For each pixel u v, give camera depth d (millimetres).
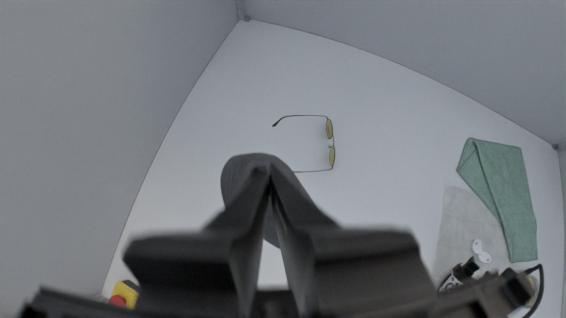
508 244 481
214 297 53
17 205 220
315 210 82
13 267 218
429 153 585
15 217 218
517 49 423
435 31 518
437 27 504
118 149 424
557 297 423
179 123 601
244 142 585
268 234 207
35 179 244
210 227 72
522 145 604
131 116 434
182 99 611
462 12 429
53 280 296
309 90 639
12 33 160
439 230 514
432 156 582
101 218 415
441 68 619
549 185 553
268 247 504
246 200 88
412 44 595
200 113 611
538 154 593
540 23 337
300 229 69
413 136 600
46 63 215
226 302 52
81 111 303
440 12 461
